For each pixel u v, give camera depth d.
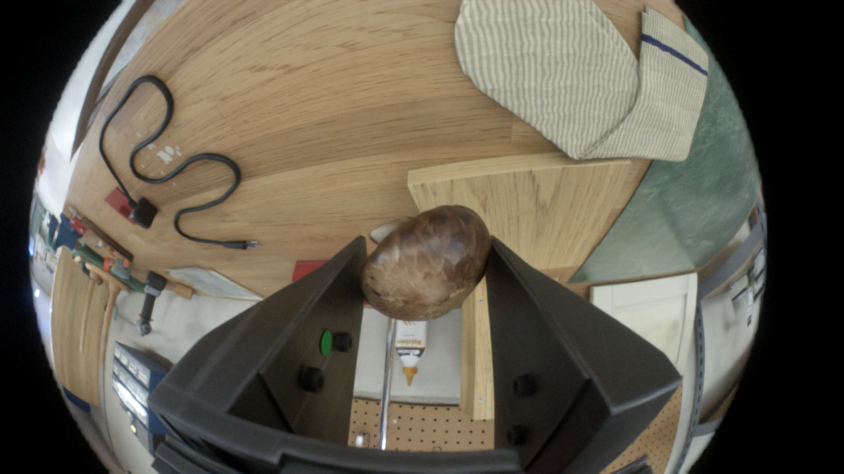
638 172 0.177
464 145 0.192
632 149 0.142
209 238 0.368
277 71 0.140
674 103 0.095
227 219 0.312
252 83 0.146
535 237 0.265
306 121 0.179
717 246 0.242
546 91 0.132
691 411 0.259
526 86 0.132
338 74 0.145
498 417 0.070
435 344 0.585
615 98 0.118
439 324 0.606
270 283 0.539
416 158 0.209
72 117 0.083
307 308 0.056
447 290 0.075
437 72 0.141
